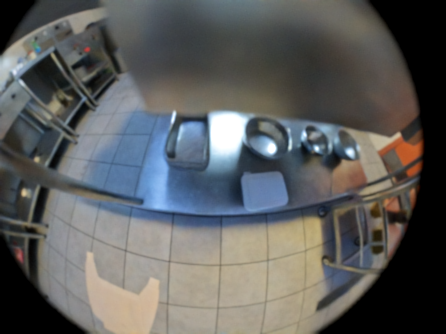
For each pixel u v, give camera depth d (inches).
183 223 24.48
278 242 20.90
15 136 16.69
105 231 21.87
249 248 20.95
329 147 19.81
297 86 2.55
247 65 2.32
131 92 52.42
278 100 3.08
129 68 2.39
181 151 20.32
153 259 19.64
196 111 3.75
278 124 22.47
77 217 22.49
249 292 15.04
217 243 22.01
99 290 12.40
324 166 21.06
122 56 2.09
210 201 18.85
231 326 9.87
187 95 3.20
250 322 10.01
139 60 2.24
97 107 48.22
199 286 16.57
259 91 2.91
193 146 20.81
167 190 19.82
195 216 25.37
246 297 14.38
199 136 21.91
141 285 15.73
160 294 14.96
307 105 3.04
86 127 41.17
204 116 24.20
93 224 22.32
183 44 1.99
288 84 2.56
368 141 35.53
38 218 18.52
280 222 23.44
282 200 15.21
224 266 19.08
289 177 20.41
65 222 20.83
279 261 18.34
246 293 14.98
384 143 26.46
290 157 22.71
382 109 2.02
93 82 47.93
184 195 19.40
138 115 43.04
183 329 9.51
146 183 20.40
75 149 35.10
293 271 16.23
